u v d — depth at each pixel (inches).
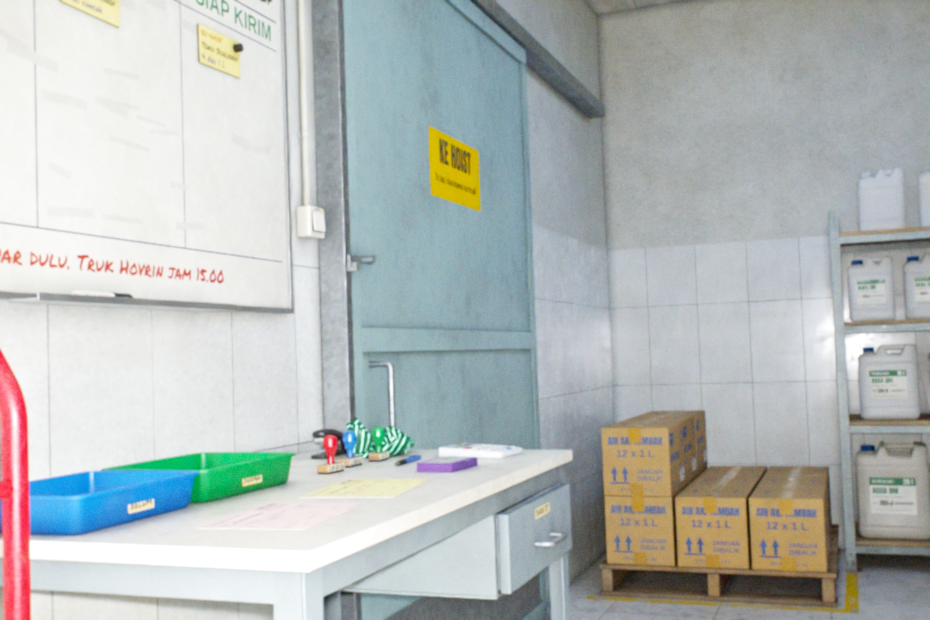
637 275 205.78
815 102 194.65
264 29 86.11
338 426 92.80
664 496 158.06
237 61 81.67
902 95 189.23
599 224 202.83
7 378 42.56
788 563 151.22
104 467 65.96
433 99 117.10
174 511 55.84
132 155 69.25
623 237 207.03
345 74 95.38
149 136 71.05
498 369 133.94
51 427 61.78
